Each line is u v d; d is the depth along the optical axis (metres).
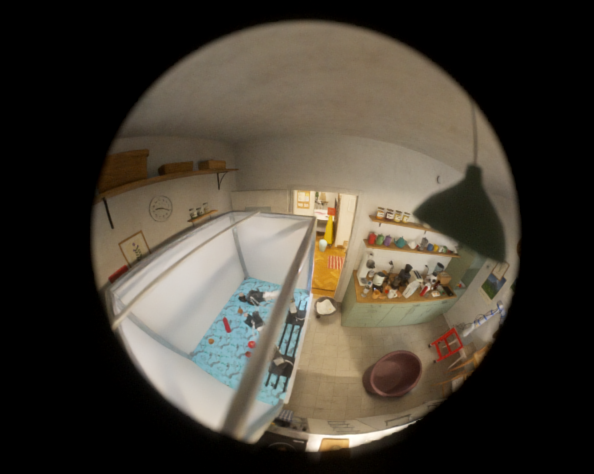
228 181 1.447
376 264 1.712
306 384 0.930
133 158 0.210
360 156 1.169
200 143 0.841
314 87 0.378
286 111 0.655
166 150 0.518
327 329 1.733
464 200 0.124
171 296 0.544
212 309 0.969
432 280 1.346
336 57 0.162
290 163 1.364
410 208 1.266
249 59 0.149
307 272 1.389
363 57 0.133
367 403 0.571
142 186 0.405
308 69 0.245
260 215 1.147
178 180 0.748
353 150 1.157
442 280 1.287
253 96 0.419
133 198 0.355
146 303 0.327
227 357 0.664
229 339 0.829
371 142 1.064
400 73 0.143
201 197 1.078
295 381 0.965
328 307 2.018
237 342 0.824
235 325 0.982
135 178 0.275
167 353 0.271
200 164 0.876
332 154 1.228
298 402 0.689
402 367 0.870
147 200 0.486
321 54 0.155
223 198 1.427
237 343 0.815
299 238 1.213
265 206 1.537
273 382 0.553
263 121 0.793
